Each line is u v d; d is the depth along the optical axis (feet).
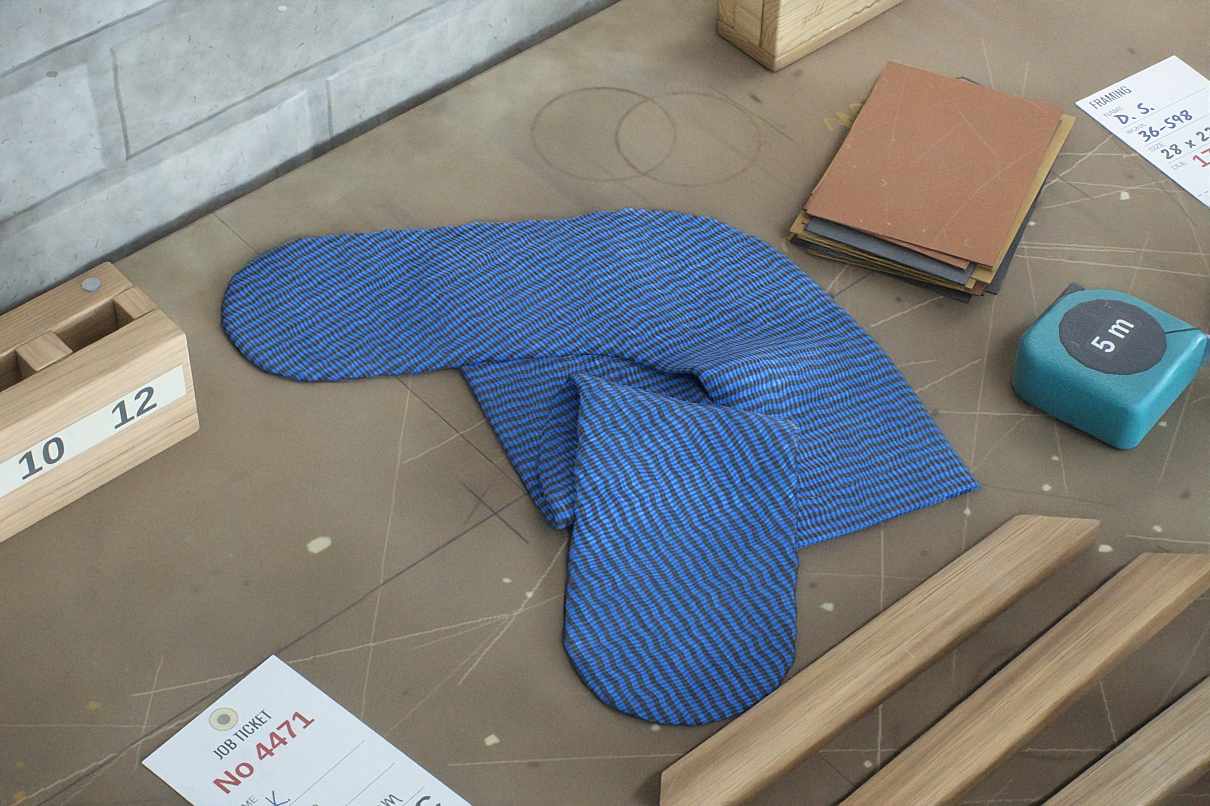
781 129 3.939
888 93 3.924
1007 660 3.196
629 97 3.986
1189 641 3.225
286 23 3.688
